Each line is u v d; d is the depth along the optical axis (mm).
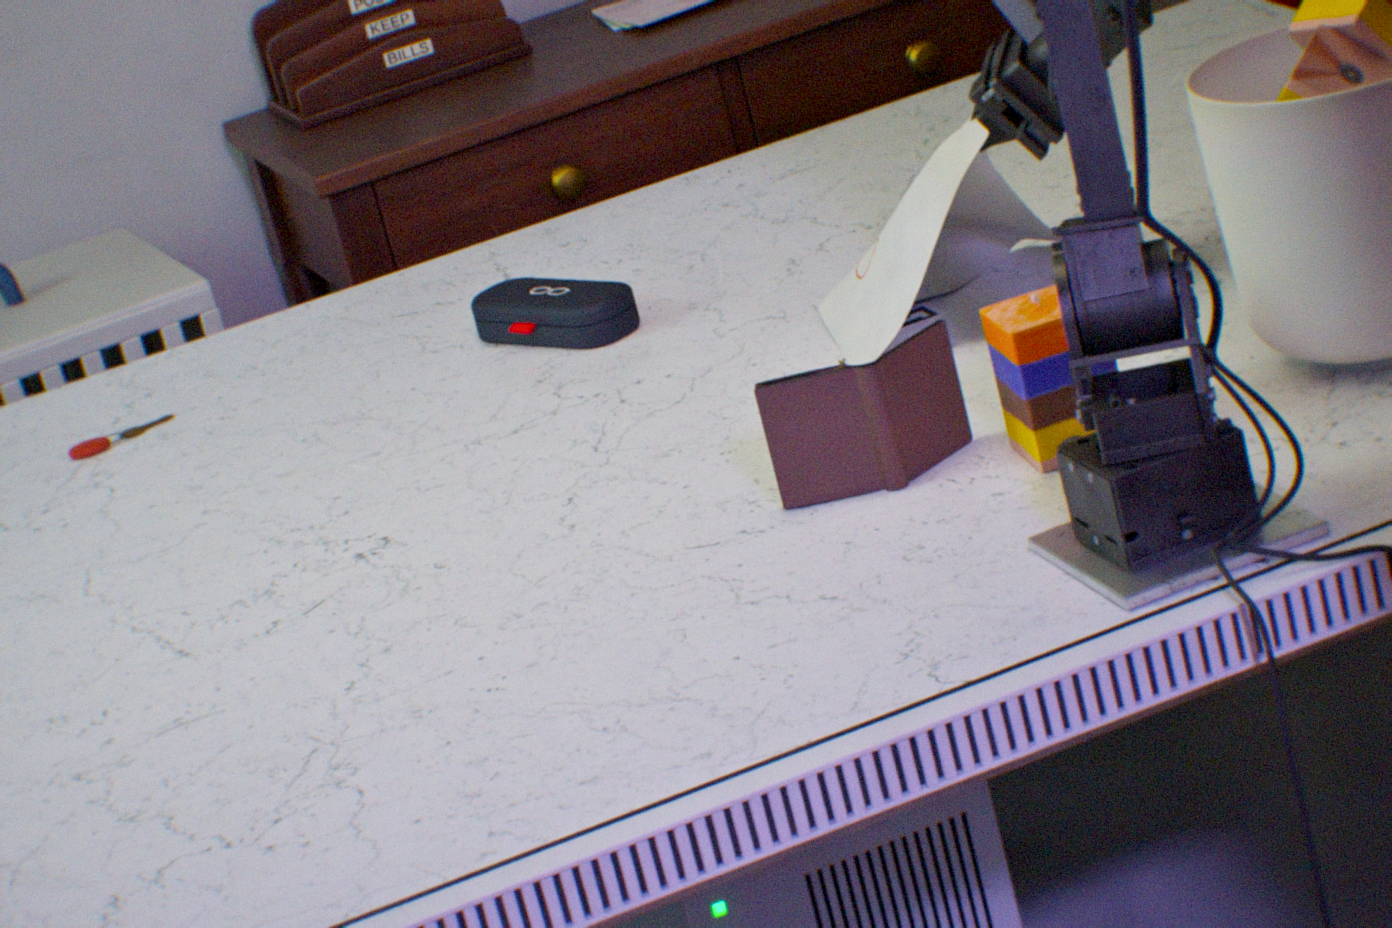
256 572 3015
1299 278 2793
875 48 3992
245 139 4021
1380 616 2566
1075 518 2644
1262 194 2779
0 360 3737
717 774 2473
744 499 2908
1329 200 2757
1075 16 2554
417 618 2845
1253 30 3732
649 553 2853
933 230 3069
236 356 3550
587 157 3907
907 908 3045
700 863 2448
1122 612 2553
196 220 4142
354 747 2653
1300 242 2779
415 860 2463
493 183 3878
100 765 2732
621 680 2649
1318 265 2781
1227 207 2820
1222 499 2592
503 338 3383
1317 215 2764
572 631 2751
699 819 2437
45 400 3567
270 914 2441
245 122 4076
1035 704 2497
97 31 4058
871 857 3024
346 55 4026
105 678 2885
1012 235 3282
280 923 2425
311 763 2646
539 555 2903
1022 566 2664
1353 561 2549
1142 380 2629
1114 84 3677
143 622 2974
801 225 3504
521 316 3356
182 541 3122
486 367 3346
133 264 3913
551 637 2750
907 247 3103
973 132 3059
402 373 3386
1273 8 3785
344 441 3255
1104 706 2516
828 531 2809
